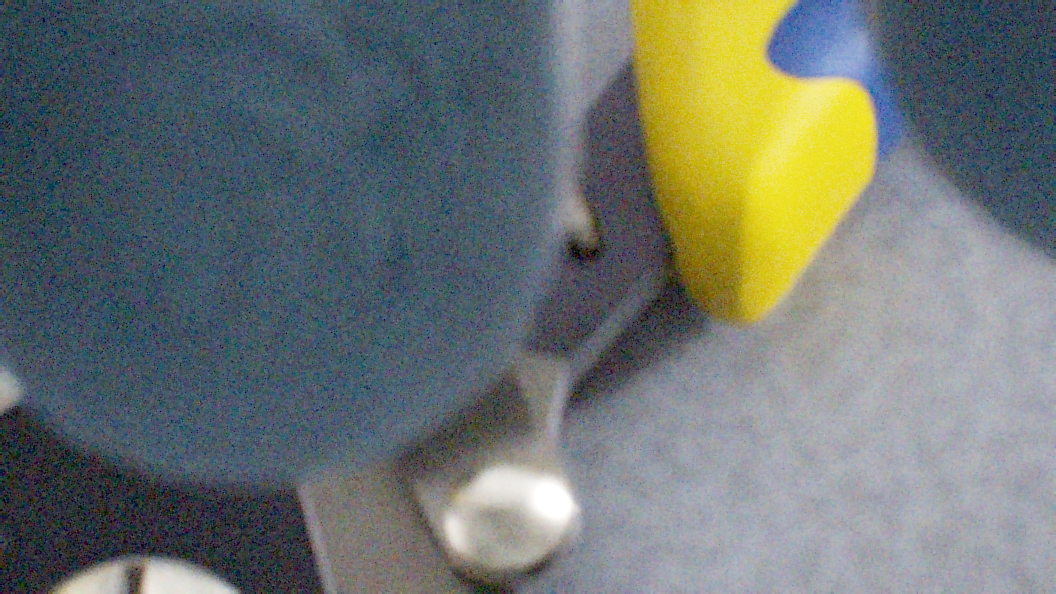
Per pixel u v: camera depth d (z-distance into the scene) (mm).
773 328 127
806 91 118
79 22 53
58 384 57
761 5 119
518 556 114
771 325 127
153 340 55
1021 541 121
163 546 115
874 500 123
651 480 124
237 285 55
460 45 55
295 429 57
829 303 127
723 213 116
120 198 54
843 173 121
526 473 115
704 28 119
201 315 55
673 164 118
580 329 120
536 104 57
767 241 118
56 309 56
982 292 127
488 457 116
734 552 122
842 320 127
